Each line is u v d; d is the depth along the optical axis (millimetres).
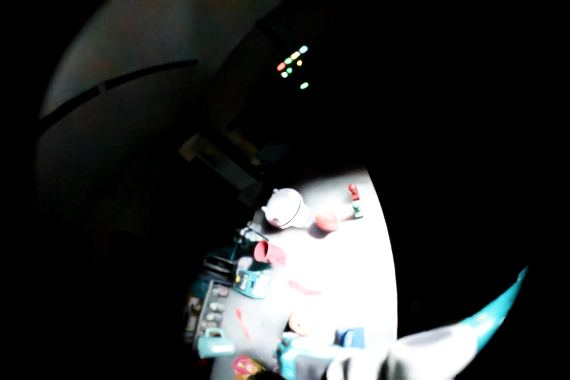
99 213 644
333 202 478
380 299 186
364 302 205
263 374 144
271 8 861
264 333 271
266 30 1134
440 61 434
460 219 441
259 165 3258
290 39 1257
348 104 1873
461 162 566
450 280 304
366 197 392
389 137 1249
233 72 1717
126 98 538
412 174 967
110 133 569
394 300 163
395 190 1036
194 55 912
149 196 1323
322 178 605
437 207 644
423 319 163
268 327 279
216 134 2712
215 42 964
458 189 534
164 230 1235
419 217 736
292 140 2638
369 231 319
